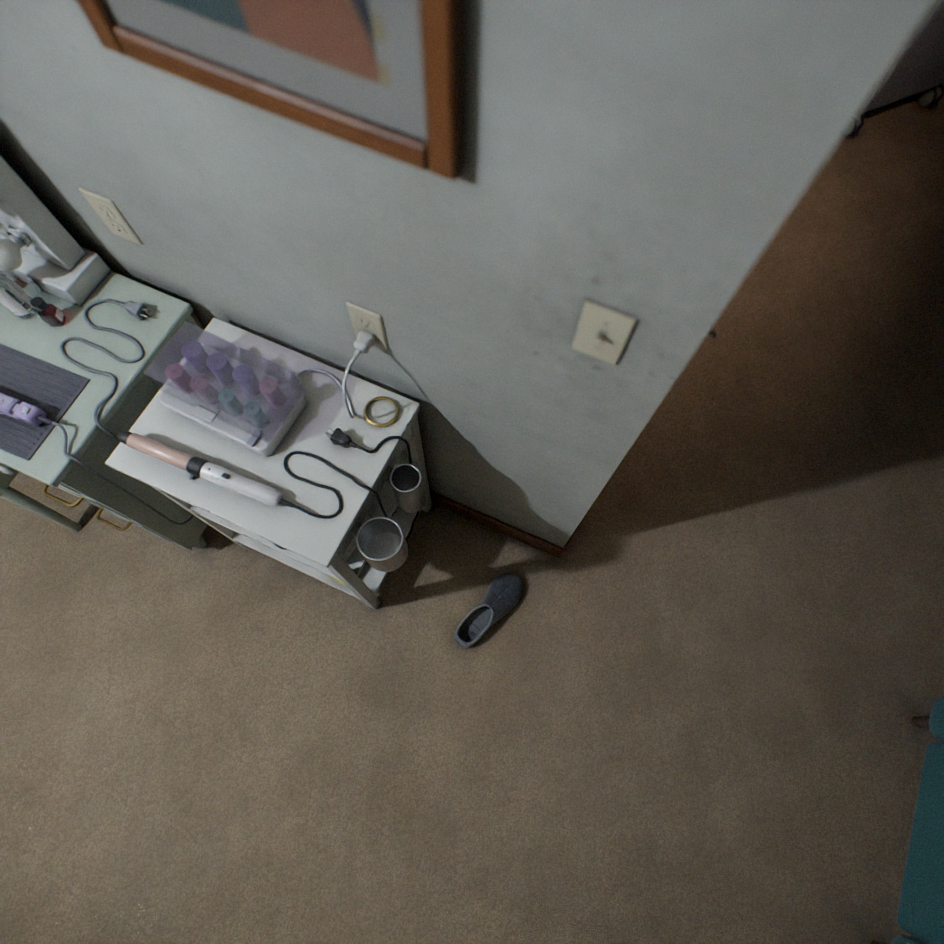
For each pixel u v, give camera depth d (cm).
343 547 124.8
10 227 118.2
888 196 245.7
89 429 121.6
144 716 174.2
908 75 239.2
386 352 117.8
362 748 172.7
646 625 186.2
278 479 121.1
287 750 172.0
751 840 167.4
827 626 187.4
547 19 50.5
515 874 163.2
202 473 116.7
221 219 99.9
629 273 71.9
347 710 176.0
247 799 167.7
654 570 192.0
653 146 56.3
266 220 94.5
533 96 57.0
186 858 162.7
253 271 111.3
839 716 178.7
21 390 123.8
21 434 120.6
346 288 102.7
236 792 168.2
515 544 193.8
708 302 70.7
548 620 186.0
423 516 196.2
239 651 180.8
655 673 181.5
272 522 118.1
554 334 89.2
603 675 181.0
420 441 146.8
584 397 101.5
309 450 123.4
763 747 175.4
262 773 169.9
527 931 159.1
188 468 116.7
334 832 165.5
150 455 117.9
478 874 163.0
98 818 165.5
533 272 79.0
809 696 180.4
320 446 123.7
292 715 175.2
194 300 135.2
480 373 109.4
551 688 179.4
